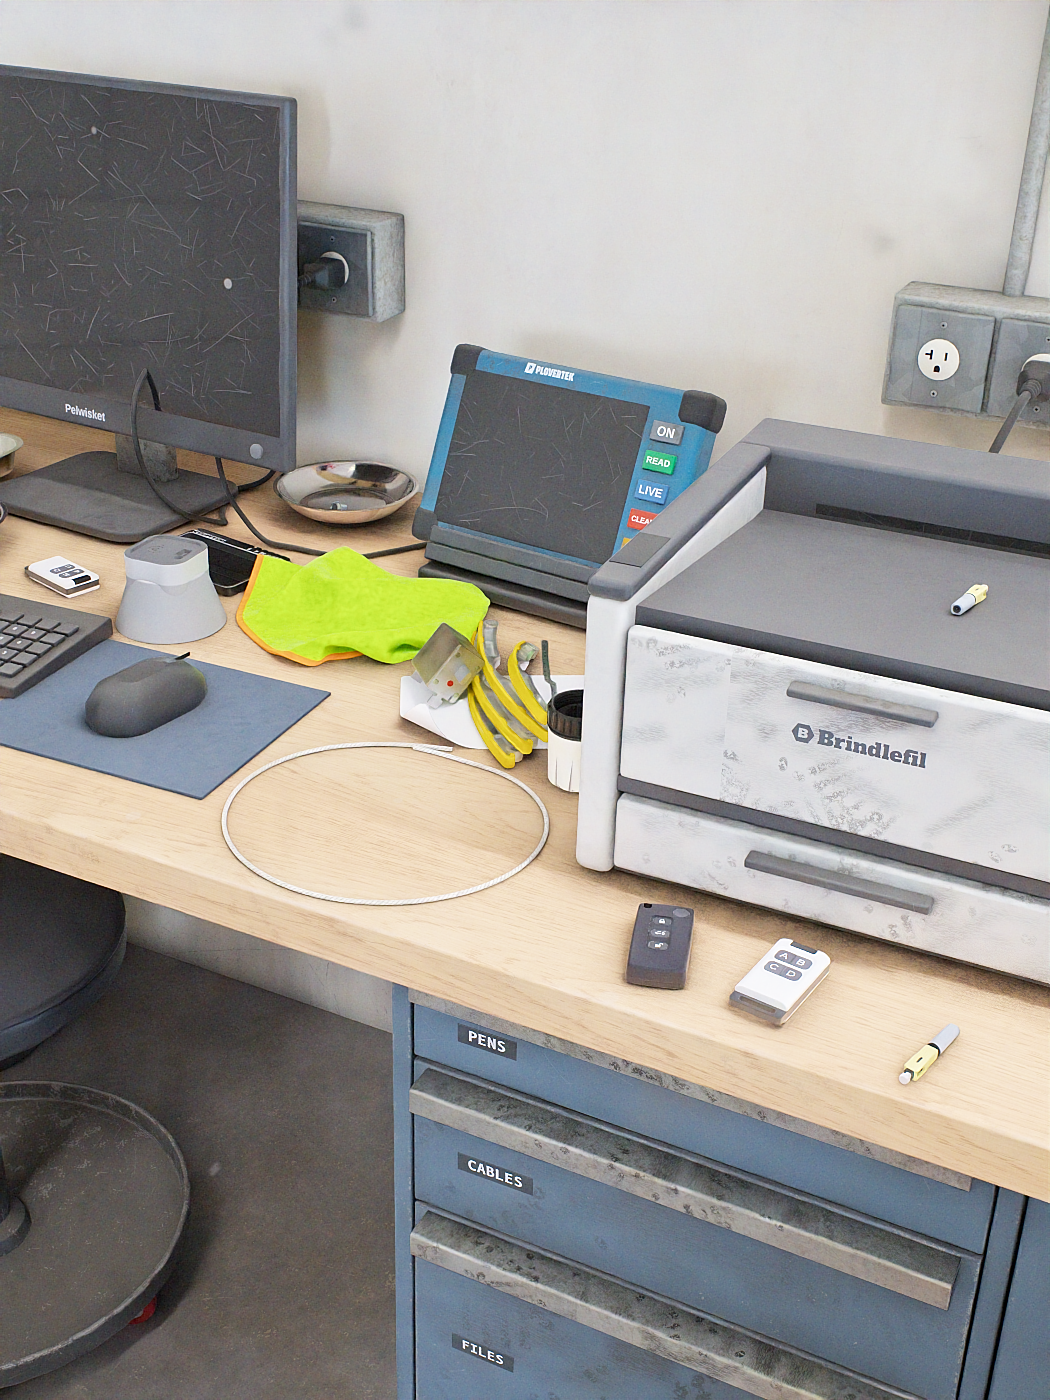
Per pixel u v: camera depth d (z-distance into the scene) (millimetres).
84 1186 1848
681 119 1548
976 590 1144
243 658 1464
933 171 1468
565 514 1541
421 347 1768
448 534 1582
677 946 1078
